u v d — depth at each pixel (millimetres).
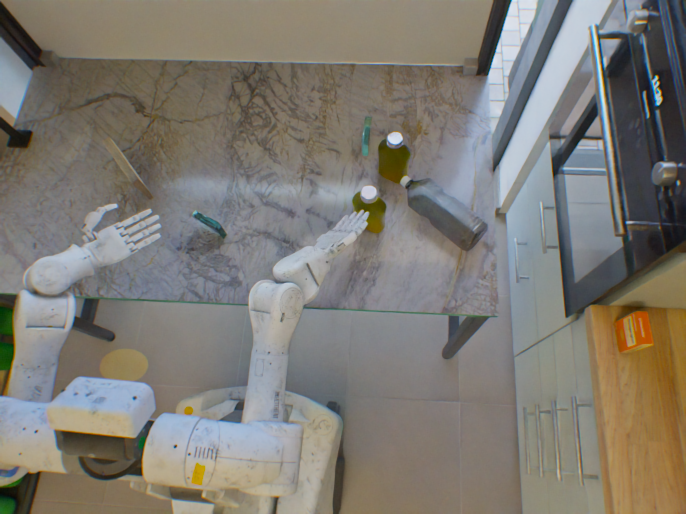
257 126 1513
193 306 2143
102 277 1361
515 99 1850
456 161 1443
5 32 1490
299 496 1523
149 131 1522
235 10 1411
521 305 1791
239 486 727
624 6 1042
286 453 757
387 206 1401
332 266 1345
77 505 1887
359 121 1504
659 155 882
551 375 1458
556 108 1538
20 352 983
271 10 1404
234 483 720
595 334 1131
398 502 1847
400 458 1899
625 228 901
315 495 1525
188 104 1551
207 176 1459
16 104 1764
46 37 1554
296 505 1514
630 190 981
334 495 1723
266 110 1532
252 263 1358
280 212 1408
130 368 2059
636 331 1041
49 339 996
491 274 1320
